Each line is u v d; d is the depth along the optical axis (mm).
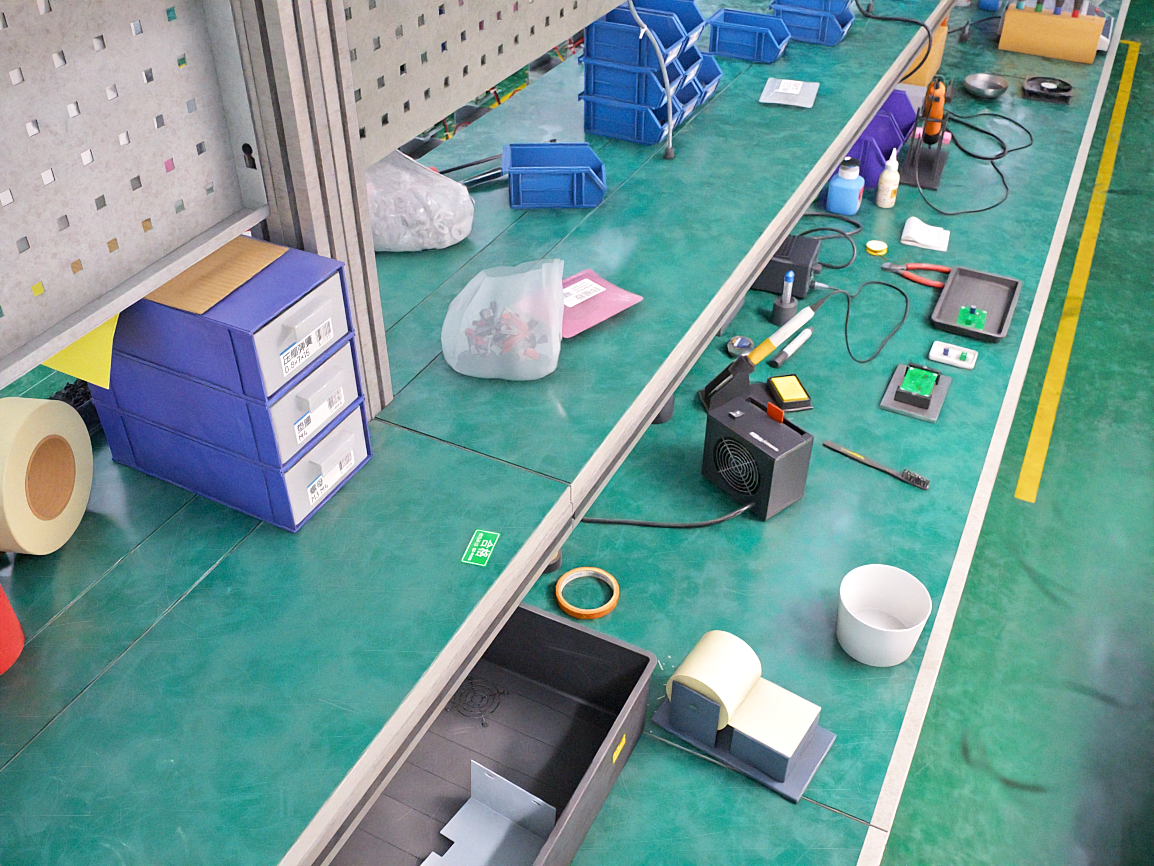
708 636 1219
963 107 2709
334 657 877
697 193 1548
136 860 734
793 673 1292
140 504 1024
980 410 1704
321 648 885
